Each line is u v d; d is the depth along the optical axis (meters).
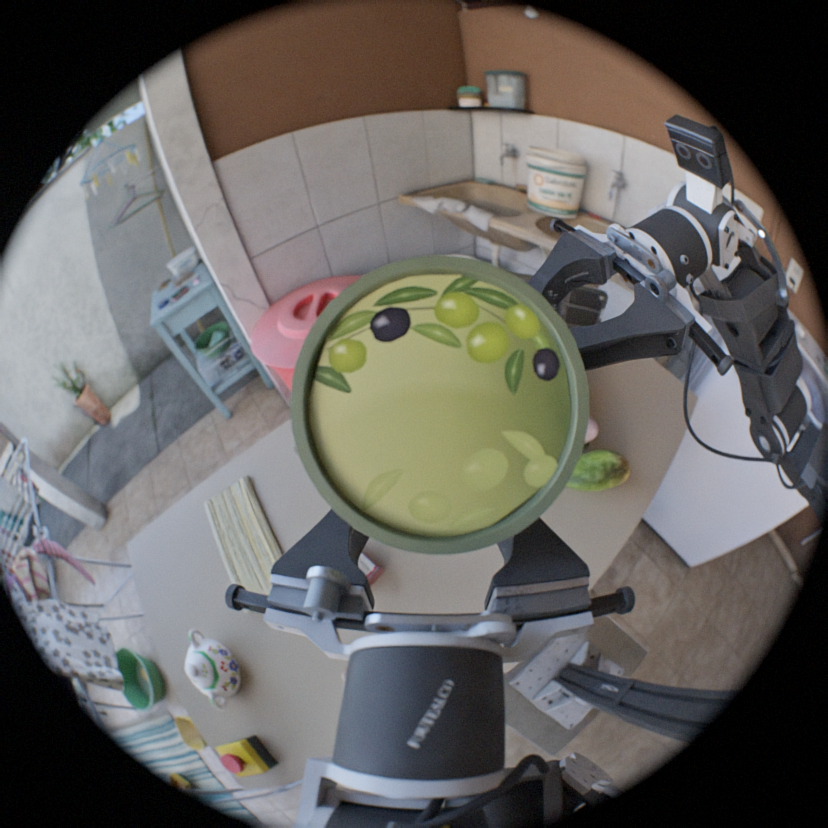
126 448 1.686
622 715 0.201
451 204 1.039
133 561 0.461
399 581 0.429
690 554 0.821
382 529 0.108
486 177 1.327
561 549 0.113
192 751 0.548
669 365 1.081
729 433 0.529
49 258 0.866
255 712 0.299
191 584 0.437
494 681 0.069
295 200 0.970
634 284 0.152
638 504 0.432
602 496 0.455
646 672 0.668
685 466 0.732
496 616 0.083
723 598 0.706
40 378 1.244
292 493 0.533
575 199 0.900
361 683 0.069
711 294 0.144
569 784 0.058
